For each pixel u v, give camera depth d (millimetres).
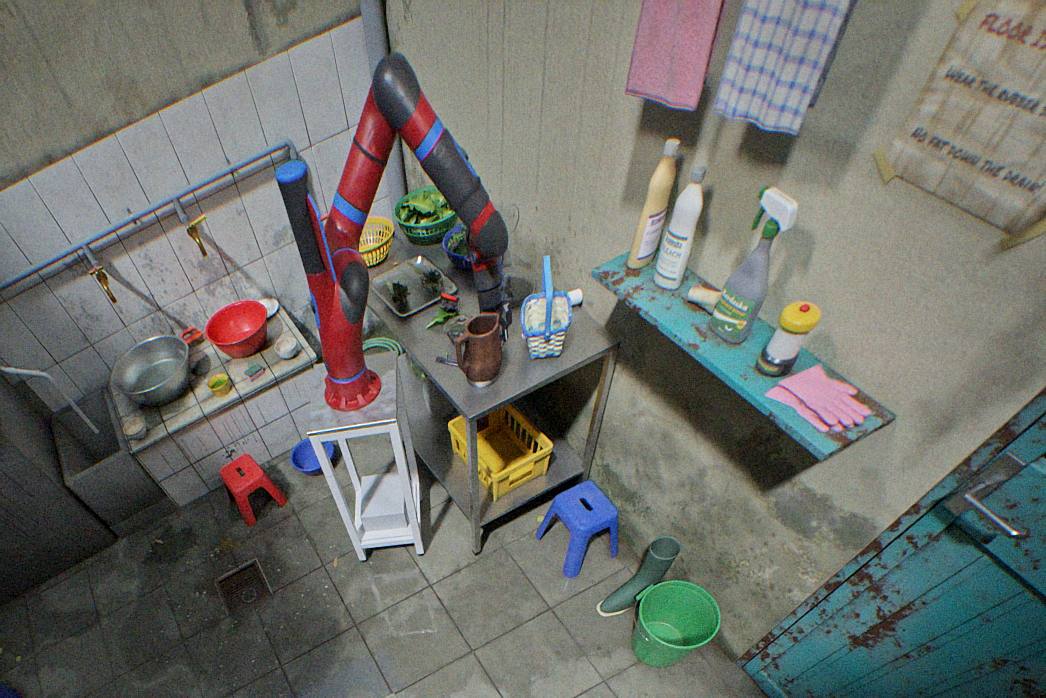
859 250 927
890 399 1007
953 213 787
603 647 2023
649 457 1771
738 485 1477
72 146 1815
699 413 1475
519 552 2248
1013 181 710
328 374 1604
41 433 2395
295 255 2462
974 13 661
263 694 2202
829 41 713
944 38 699
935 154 768
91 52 1653
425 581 2272
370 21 1793
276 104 1975
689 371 1431
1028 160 687
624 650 2004
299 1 1769
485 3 1395
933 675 1231
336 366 1544
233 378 2372
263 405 2437
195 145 1969
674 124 1112
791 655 1646
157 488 2541
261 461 2696
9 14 1513
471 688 2054
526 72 1396
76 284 2160
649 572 1866
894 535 1141
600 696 1954
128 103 1791
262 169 2128
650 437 1717
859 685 1448
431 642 2157
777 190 926
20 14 1523
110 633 2470
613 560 2156
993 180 728
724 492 1540
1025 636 1008
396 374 1695
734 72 842
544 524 2155
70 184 1896
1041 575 925
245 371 2329
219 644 2336
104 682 2369
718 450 1480
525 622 2122
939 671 1212
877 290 934
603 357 1726
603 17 1125
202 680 2280
